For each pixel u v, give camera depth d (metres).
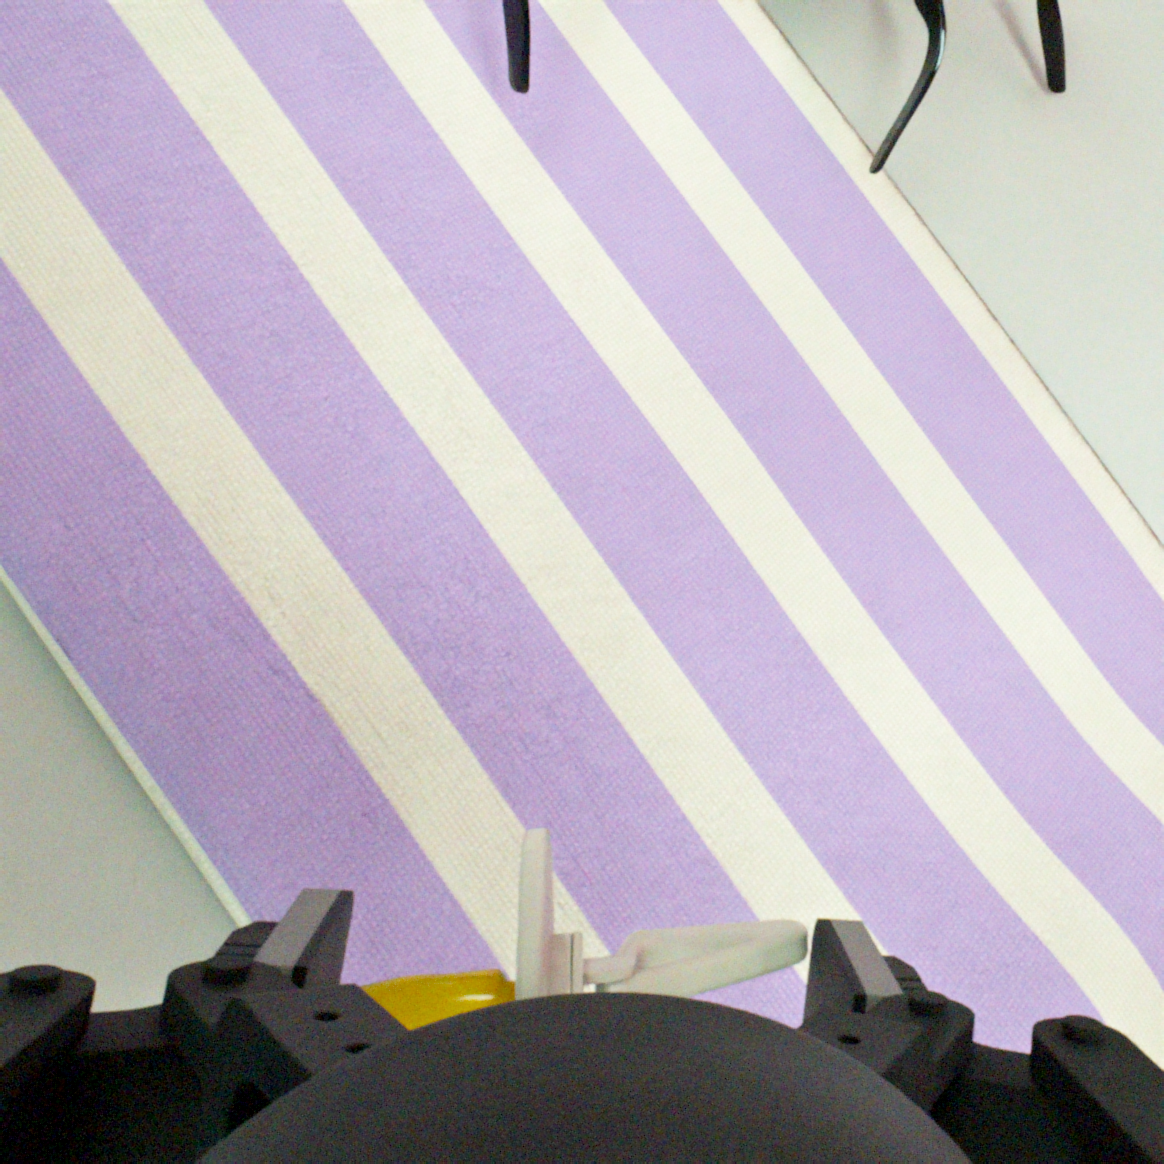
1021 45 0.505
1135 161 0.509
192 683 0.279
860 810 0.342
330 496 0.309
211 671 0.282
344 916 0.205
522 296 0.355
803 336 0.395
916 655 0.369
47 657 0.272
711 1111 0.087
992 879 0.350
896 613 0.371
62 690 0.271
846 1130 0.092
